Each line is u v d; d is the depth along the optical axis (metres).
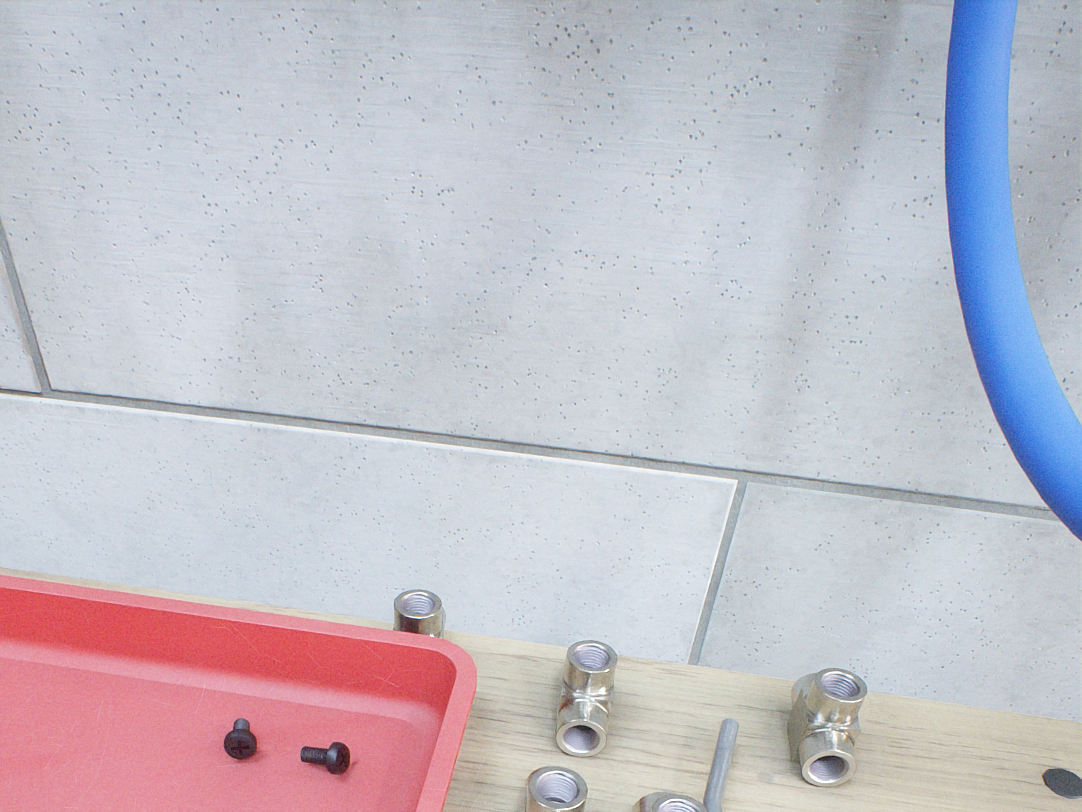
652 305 0.327
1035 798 0.329
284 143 0.312
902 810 0.324
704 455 0.362
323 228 0.329
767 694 0.365
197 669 0.356
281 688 0.353
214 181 0.324
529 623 0.437
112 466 0.418
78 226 0.345
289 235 0.333
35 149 0.328
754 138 0.286
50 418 0.406
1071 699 0.409
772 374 0.336
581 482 0.380
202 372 0.378
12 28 0.301
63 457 0.420
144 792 0.316
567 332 0.339
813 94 0.275
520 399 0.361
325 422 0.384
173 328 0.367
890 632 0.403
